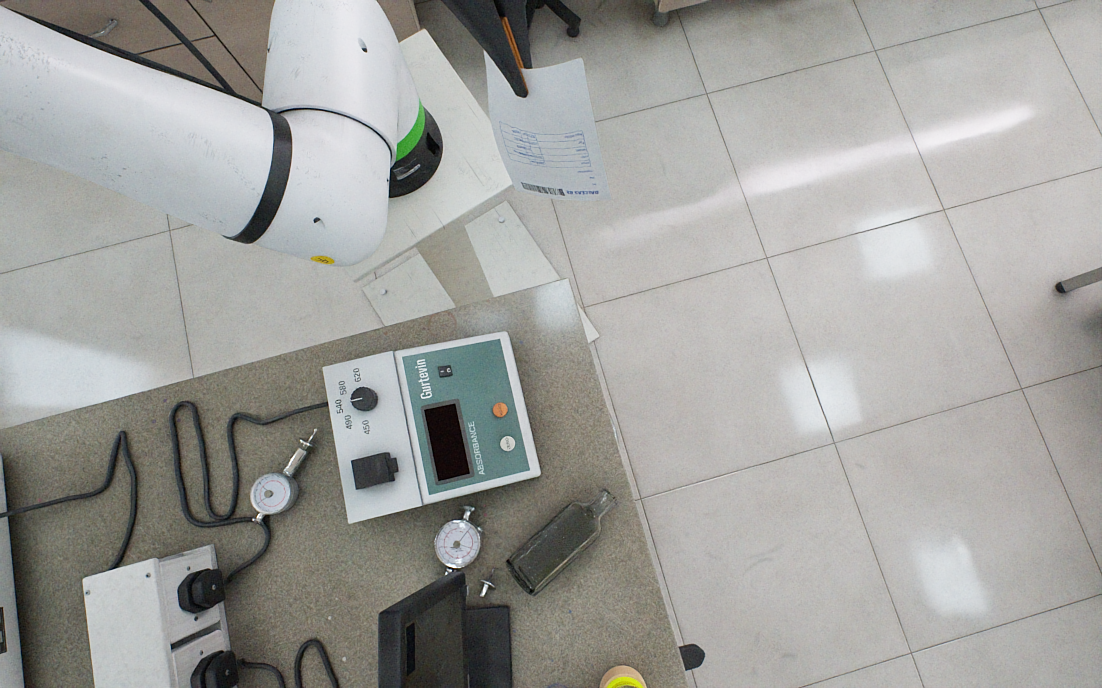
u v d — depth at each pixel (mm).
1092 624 1490
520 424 700
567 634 695
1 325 1644
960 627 1489
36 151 387
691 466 1567
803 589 1507
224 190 452
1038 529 1535
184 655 614
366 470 642
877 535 1532
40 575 708
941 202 1710
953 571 1515
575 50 1807
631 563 710
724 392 1605
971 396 1601
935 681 1465
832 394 1603
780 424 1588
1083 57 1800
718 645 1482
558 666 688
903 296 1656
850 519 1540
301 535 717
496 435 691
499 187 772
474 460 679
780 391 1605
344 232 534
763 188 1719
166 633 597
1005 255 1678
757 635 1487
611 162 1736
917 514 1542
